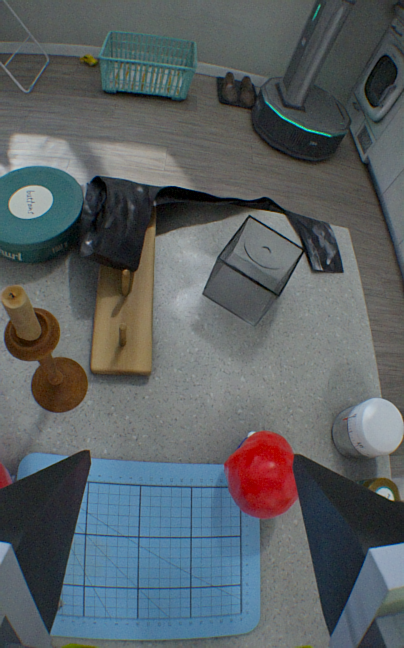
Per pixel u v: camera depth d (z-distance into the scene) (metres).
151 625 0.278
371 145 2.109
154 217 0.457
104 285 0.401
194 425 0.376
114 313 0.390
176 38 1.971
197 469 0.354
